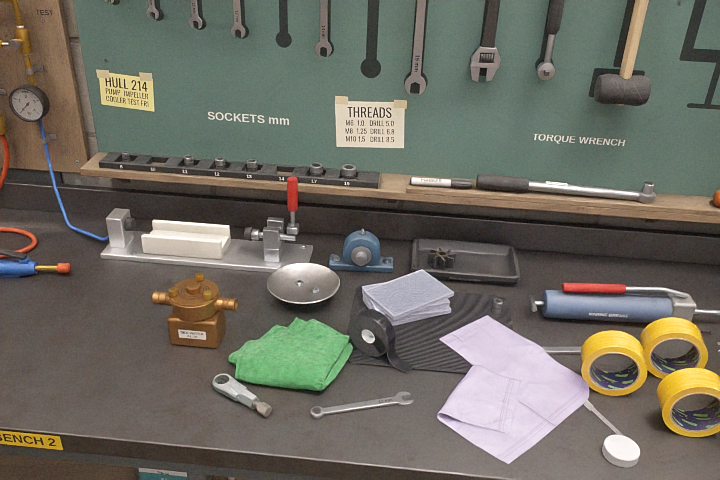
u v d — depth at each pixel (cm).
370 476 104.9
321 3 136.5
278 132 153.8
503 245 156.7
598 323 136.5
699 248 155.6
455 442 108.2
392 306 132.6
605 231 155.8
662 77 139.5
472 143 150.5
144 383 117.3
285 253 152.9
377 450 106.3
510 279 145.3
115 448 107.4
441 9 137.2
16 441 108.8
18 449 113.5
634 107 143.1
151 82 150.8
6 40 149.4
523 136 148.6
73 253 152.1
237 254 151.8
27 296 137.7
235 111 152.3
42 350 123.8
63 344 125.4
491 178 148.1
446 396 117.1
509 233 158.5
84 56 149.4
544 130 147.5
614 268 154.5
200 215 164.3
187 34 144.8
